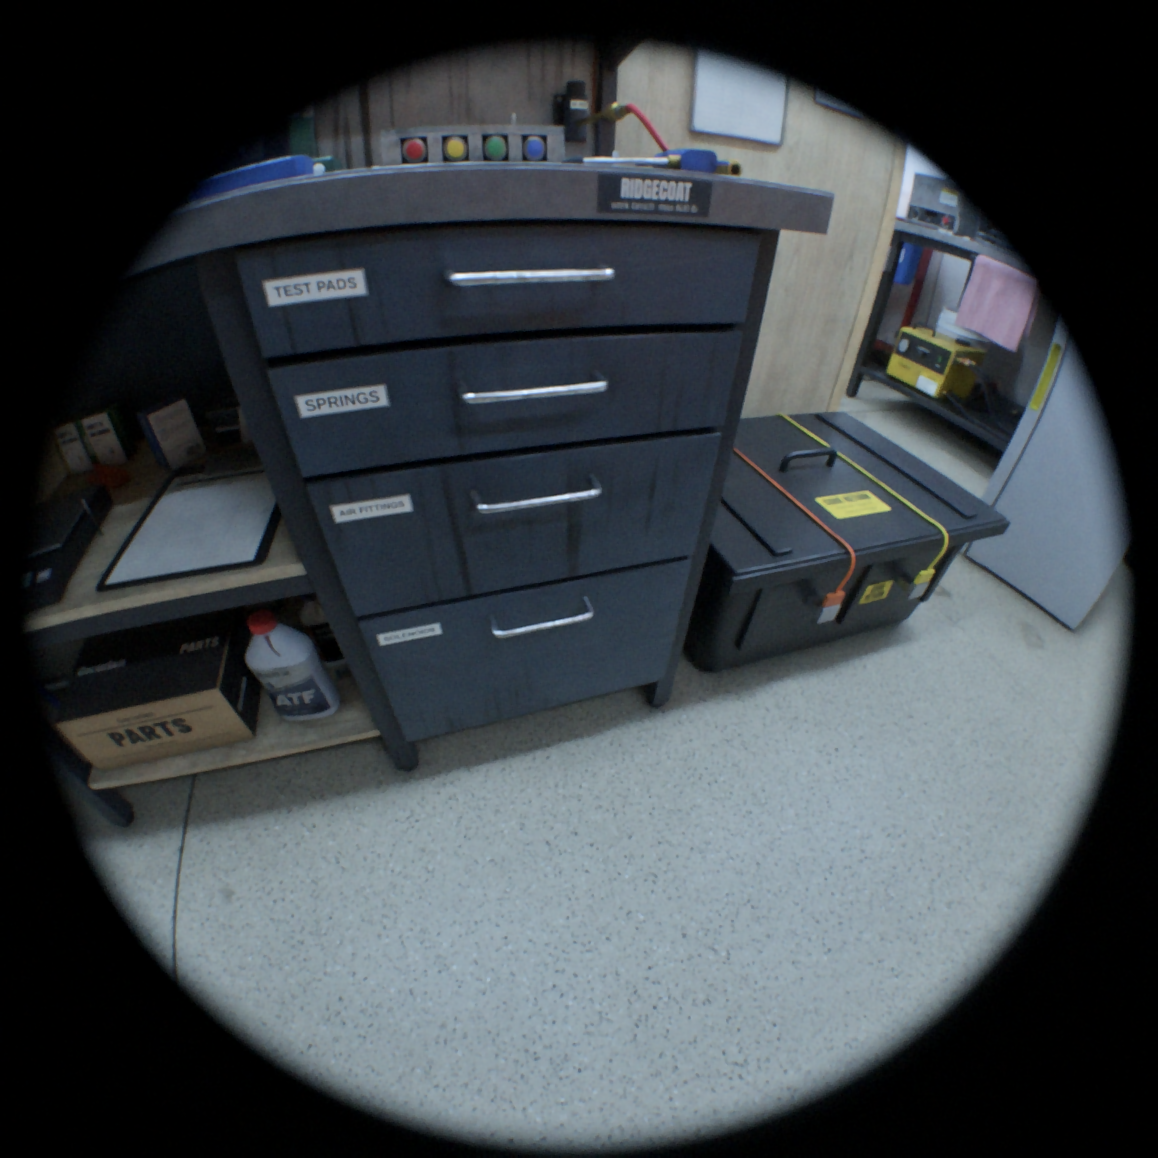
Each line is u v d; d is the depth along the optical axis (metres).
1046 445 1.160
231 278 0.361
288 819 0.835
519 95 0.723
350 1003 0.631
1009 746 0.968
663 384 0.528
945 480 1.090
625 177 0.373
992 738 0.985
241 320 0.386
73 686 0.674
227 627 0.788
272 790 0.874
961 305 1.732
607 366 0.496
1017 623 1.261
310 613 0.822
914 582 0.987
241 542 0.591
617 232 0.413
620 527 0.645
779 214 0.425
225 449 0.797
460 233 0.379
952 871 0.779
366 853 0.802
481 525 0.577
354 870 0.779
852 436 1.225
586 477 0.577
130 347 0.736
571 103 0.700
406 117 0.699
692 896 0.767
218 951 0.657
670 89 0.785
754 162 0.918
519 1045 0.608
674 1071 0.584
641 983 0.672
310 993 0.634
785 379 1.311
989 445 2.211
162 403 0.711
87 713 0.640
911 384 2.194
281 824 0.827
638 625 0.794
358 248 0.363
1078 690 1.077
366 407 0.449
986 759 0.946
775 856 0.815
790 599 0.956
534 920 0.737
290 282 0.361
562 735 0.989
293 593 0.591
